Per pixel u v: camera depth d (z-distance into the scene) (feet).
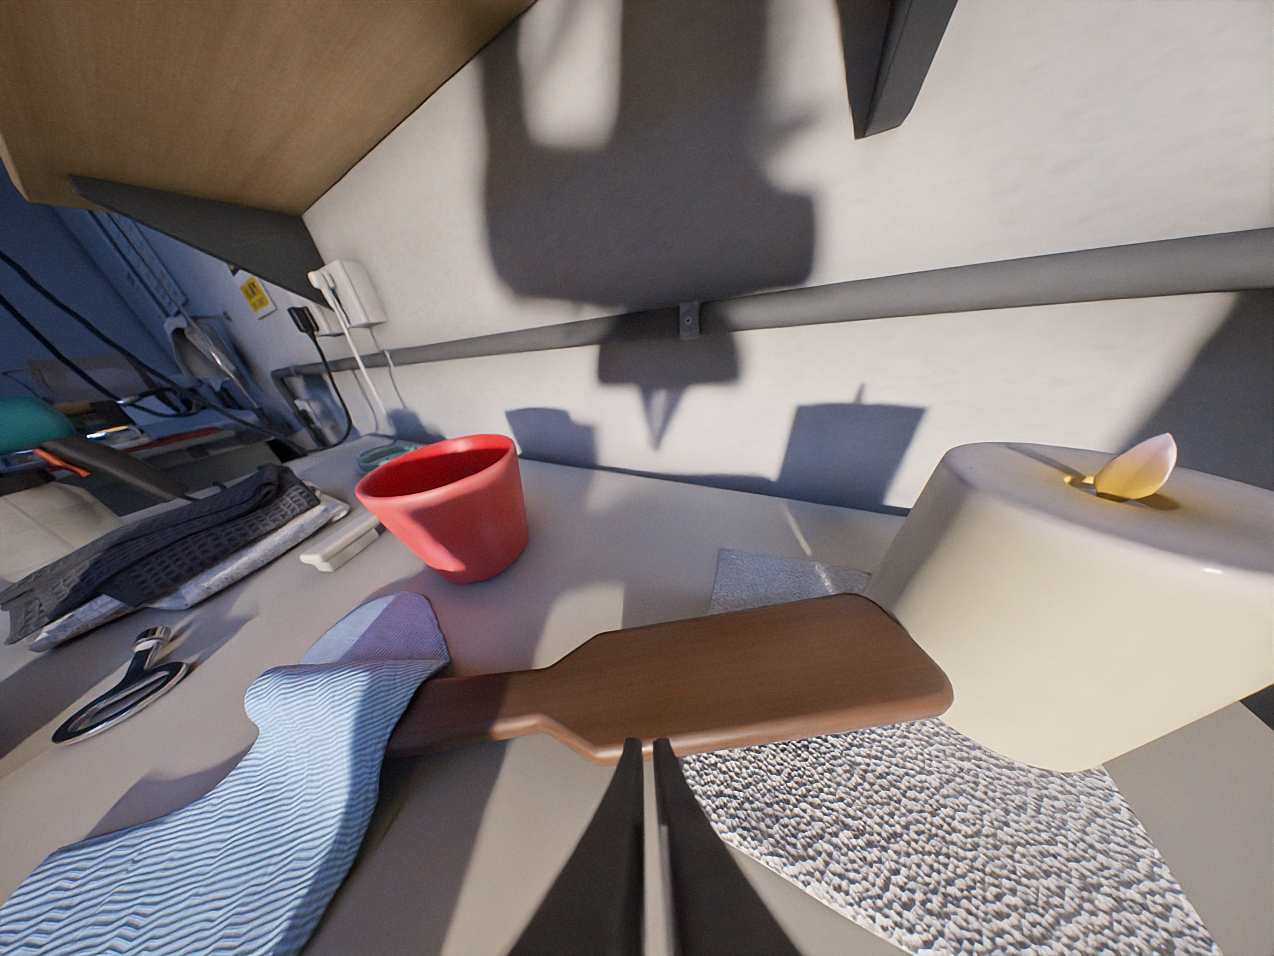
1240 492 0.256
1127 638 0.233
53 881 0.312
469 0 0.611
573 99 0.692
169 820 0.356
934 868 0.276
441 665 0.465
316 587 0.741
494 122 0.797
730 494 0.922
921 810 0.310
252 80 0.709
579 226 0.829
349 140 0.961
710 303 0.694
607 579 0.663
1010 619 0.287
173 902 0.297
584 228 0.825
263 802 0.364
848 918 0.260
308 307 1.585
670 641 0.416
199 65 0.651
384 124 0.916
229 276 2.176
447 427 1.720
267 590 0.750
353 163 1.078
